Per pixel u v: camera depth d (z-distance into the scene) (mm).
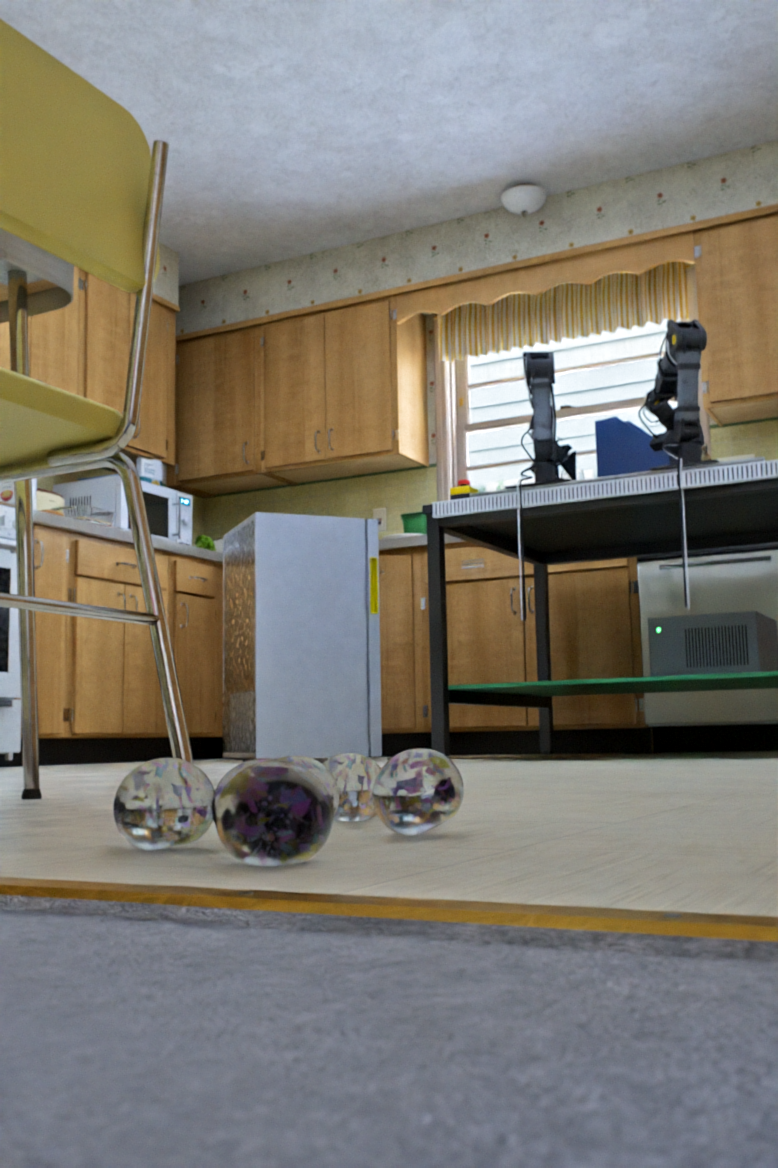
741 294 4586
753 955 356
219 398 5734
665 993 306
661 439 3507
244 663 4031
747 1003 293
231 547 4266
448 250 5230
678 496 3204
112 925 439
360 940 396
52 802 1420
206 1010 296
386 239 5390
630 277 5087
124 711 4508
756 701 4108
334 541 4047
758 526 3890
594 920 413
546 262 5016
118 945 395
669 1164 184
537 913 426
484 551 4672
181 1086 228
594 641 4417
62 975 345
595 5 3730
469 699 3647
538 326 5233
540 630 4334
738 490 3128
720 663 3471
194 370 5827
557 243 4985
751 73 4131
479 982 324
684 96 4271
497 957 360
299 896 485
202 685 4971
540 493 3359
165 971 348
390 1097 219
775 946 370
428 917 439
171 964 359
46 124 1224
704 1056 245
